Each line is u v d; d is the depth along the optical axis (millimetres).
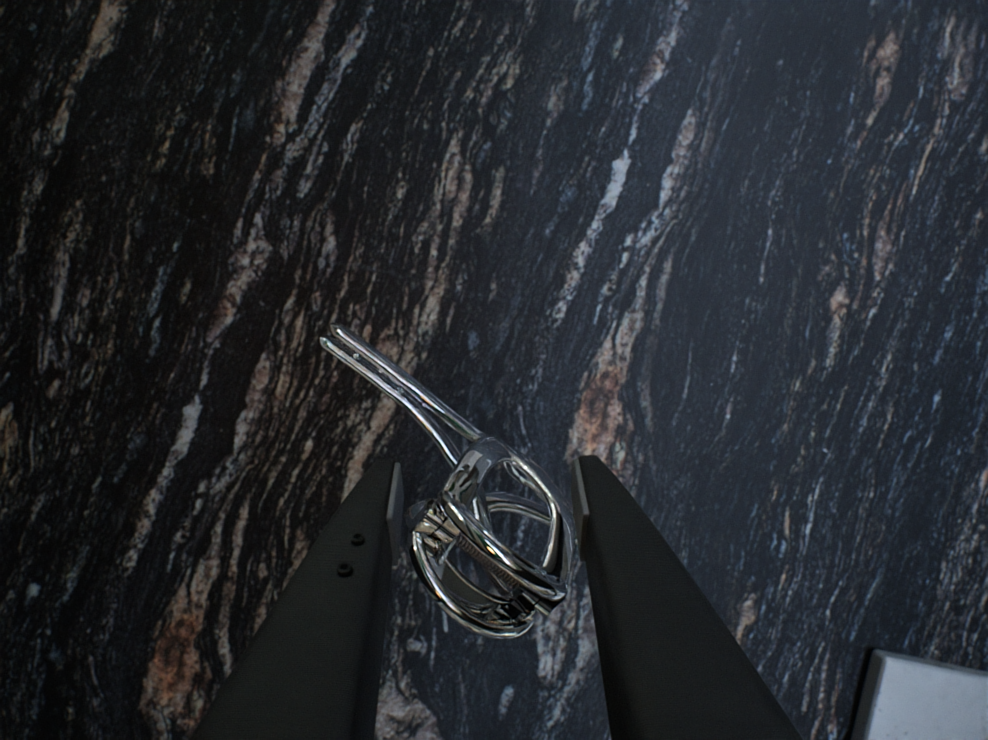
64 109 353
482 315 370
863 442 386
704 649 120
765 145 376
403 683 375
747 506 383
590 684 382
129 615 365
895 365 385
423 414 193
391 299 367
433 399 191
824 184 379
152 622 366
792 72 375
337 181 363
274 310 364
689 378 378
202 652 368
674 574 134
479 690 378
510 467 180
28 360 357
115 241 357
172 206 358
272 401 365
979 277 386
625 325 375
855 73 377
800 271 380
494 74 366
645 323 376
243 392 364
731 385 380
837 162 378
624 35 369
